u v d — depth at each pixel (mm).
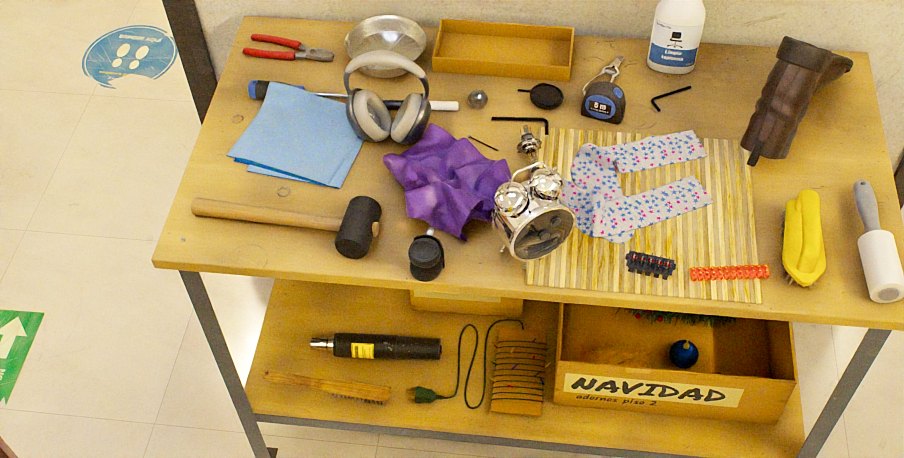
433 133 1677
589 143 1671
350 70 1598
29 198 2722
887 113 1962
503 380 2020
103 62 3058
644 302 1499
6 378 2370
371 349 2050
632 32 1880
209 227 1608
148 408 2309
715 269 1521
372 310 2161
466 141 1676
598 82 1702
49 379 2365
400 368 2069
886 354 2343
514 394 2008
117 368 2378
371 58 1570
